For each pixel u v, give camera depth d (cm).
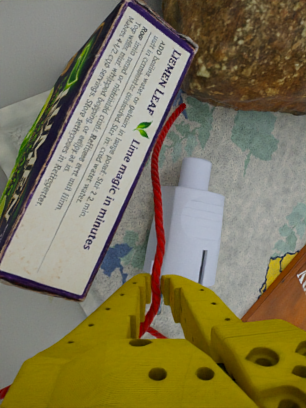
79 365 6.7
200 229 16.1
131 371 5.8
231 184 21.2
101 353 6.5
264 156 22.4
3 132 14.7
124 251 18.0
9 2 14.6
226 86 15.4
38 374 6.8
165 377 5.9
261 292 23.3
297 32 13.8
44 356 7.6
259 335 7.0
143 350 6.4
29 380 6.7
